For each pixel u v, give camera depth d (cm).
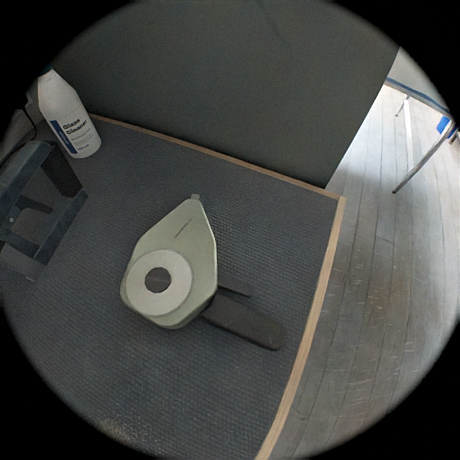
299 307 27.9
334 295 116.4
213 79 31.5
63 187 30.7
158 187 37.3
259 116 33.5
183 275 25.9
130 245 31.7
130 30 29.0
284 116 31.7
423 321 108.2
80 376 22.7
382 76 21.6
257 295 28.5
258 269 30.3
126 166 39.7
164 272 25.5
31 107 44.3
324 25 20.1
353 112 26.7
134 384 22.8
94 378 22.7
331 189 154.4
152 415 21.3
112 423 20.3
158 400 22.1
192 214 30.4
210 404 22.2
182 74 32.7
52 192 36.4
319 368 98.1
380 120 204.2
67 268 29.5
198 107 37.0
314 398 91.4
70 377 22.4
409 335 104.7
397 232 137.7
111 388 22.4
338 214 35.6
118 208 34.9
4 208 21.2
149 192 36.7
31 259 26.9
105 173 38.8
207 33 26.0
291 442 81.5
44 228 29.5
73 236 32.1
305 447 79.8
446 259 127.8
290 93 28.5
